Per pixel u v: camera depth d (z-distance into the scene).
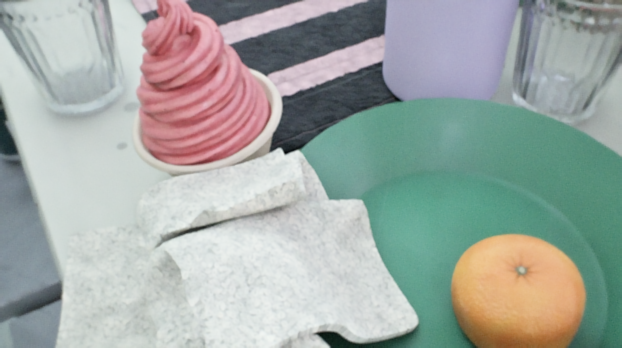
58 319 0.653
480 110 0.377
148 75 0.313
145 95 0.320
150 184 0.389
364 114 0.372
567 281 0.270
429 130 0.381
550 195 0.360
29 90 0.466
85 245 0.349
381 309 0.302
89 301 0.321
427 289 0.321
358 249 0.325
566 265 0.277
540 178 0.364
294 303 0.250
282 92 0.449
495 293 0.268
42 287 0.686
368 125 0.373
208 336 0.233
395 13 0.391
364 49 0.487
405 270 0.331
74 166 0.403
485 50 0.385
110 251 0.345
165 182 0.318
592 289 0.319
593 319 0.306
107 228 0.358
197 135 0.324
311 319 0.245
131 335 0.306
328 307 0.261
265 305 0.247
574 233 0.345
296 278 0.265
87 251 0.346
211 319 0.237
